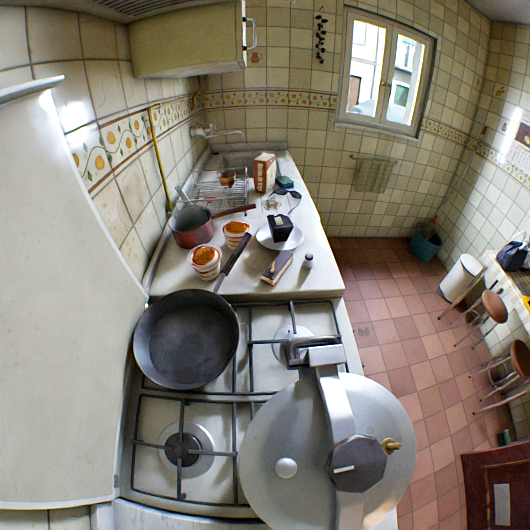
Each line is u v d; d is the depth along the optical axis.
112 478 0.227
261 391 0.418
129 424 0.353
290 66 1.009
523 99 0.463
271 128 1.349
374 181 1.591
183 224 0.747
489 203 1.156
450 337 1.310
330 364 0.243
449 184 1.607
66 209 0.255
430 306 1.529
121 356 0.386
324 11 0.685
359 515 0.111
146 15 0.244
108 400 0.308
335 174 1.630
